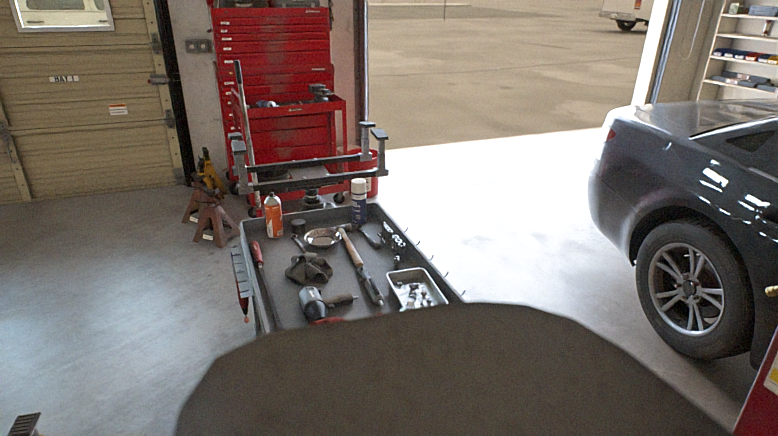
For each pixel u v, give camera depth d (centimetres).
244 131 362.3
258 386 56.1
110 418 216.9
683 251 265.6
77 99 403.7
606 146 296.2
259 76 398.3
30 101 392.9
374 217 228.7
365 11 446.3
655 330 271.3
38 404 223.4
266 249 200.5
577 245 364.4
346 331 63.4
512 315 68.4
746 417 124.1
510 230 384.8
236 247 201.3
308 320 159.5
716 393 234.8
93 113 413.3
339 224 221.7
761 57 539.6
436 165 516.5
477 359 64.3
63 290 304.0
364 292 174.1
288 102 406.1
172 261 336.5
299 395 57.6
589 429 58.1
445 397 61.2
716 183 225.9
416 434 58.4
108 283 311.6
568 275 327.1
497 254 350.9
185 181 457.5
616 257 349.3
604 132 301.1
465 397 61.5
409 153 550.8
